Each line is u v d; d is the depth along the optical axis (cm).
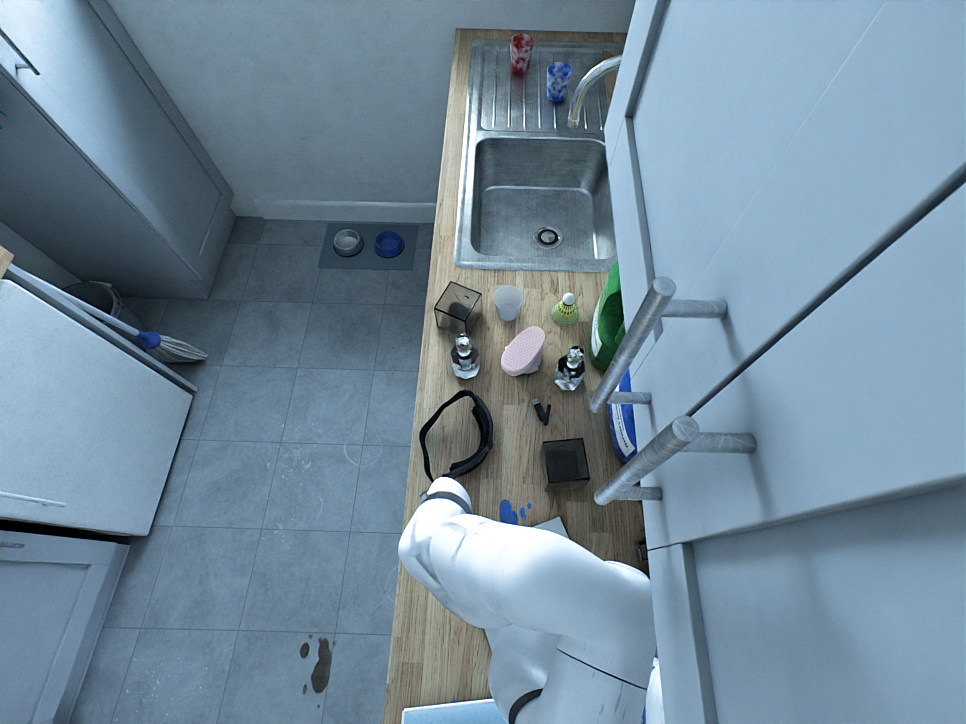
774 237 20.2
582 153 136.5
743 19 25.1
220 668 155.0
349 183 215.9
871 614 15.5
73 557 141.0
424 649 79.5
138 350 163.6
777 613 20.6
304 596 164.3
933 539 13.4
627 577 39.6
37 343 126.1
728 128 26.3
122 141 158.1
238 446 186.7
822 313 17.1
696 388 27.8
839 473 16.0
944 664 13.1
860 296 15.3
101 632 159.1
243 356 203.7
